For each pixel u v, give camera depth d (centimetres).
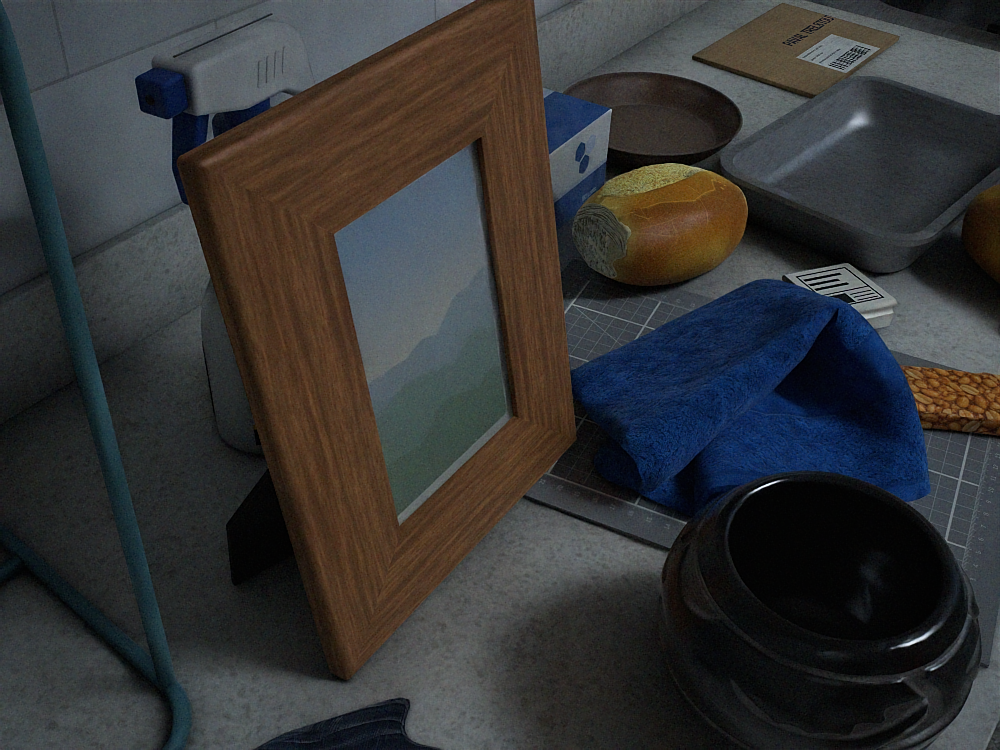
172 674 48.1
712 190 72.1
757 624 41.5
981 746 48.1
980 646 44.2
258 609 52.6
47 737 47.0
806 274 71.7
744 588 42.4
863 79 91.6
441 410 50.8
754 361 57.4
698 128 91.6
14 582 53.4
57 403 63.4
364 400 45.2
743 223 73.8
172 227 66.4
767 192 76.9
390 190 43.2
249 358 39.7
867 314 69.6
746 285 65.6
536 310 54.4
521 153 49.9
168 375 65.7
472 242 49.4
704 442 57.2
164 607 52.5
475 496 54.1
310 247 40.4
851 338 58.2
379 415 47.1
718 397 56.8
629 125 91.7
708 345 61.4
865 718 40.6
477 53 45.5
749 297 63.6
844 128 91.8
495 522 56.3
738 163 81.4
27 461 59.7
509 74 47.7
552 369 57.1
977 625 43.3
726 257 74.0
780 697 41.0
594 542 56.5
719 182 73.4
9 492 57.9
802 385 61.6
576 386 62.6
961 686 41.9
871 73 102.3
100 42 58.2
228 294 38.2
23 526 56.1
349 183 41.2
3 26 30.0
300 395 41.9
